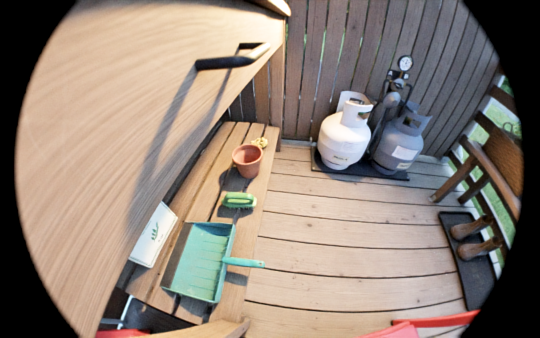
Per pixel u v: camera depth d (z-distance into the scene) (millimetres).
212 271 469
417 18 543
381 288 570
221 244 532
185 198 670
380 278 622
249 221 597
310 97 994
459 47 548
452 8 428
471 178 801
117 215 62
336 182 996
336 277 651
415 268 603
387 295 545
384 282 585
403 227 758
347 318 507
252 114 1152
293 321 516
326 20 685
